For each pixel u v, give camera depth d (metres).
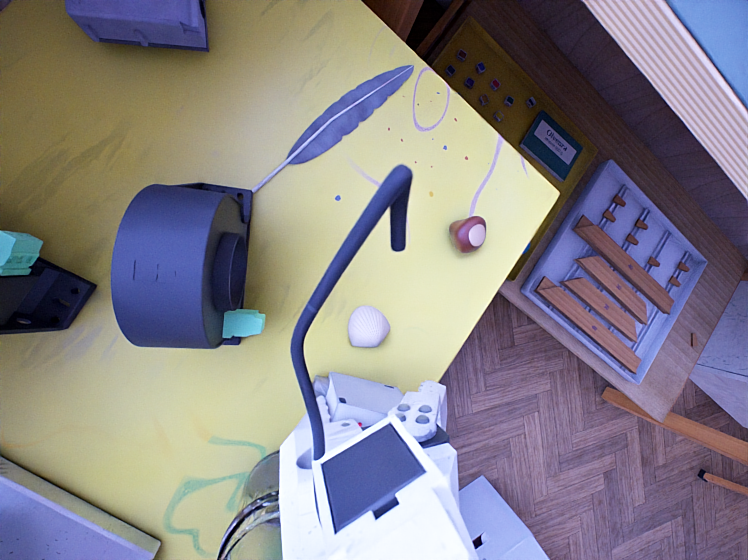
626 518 1.155
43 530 0.172
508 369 1.010
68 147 0.179
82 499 0.186
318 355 0.218
